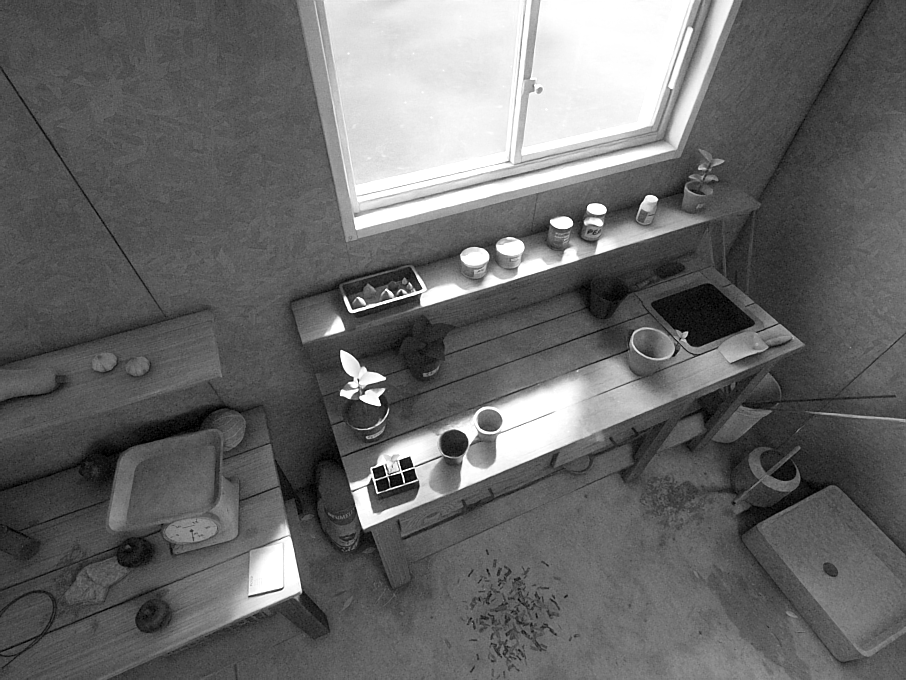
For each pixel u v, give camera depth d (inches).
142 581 55.47
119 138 40.35
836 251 76.63
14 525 59.64
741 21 57.23
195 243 49.61
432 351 64.10
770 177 82.78
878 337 74.70
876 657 76.24
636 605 81.04
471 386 68.55
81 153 40.03
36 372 46.55
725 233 89.92
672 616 79.97
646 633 78.38
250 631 72.13
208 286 53.82
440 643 77.46
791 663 75.72
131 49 36.56
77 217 43.38
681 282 82.76
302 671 75.03
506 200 62.23
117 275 48.71
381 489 58.47
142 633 52.06
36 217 42.06
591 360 71.62
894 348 73.08
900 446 76.50
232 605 53.83
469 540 87.96
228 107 41.96
